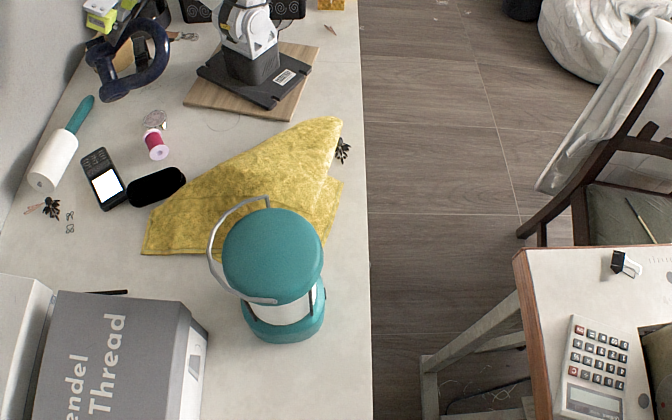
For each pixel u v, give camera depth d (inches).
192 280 21.16
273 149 23.64
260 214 15.40
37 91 25.17
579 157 40.70
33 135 25.16
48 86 26.45
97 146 25.66
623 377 17.66
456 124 68.01
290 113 27.14
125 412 13.14
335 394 18.47
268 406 18.01
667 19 64.36
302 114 27.61
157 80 29.11
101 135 26.17
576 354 18.32
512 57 79.04
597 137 35.16
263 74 27.76
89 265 21.19
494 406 44.66
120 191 23.27
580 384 17.57
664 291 20.67
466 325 50.12
